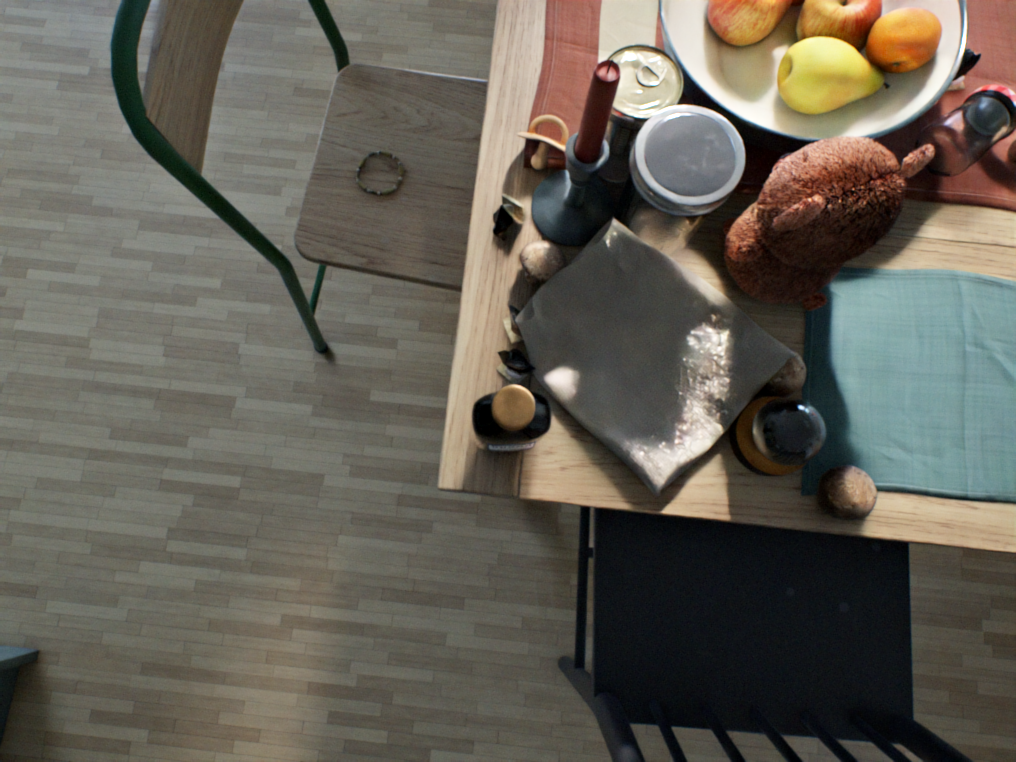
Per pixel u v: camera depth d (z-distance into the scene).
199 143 0.741
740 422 0.601
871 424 0.621
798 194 0.510
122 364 1.388
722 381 0.601
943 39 0.635
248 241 0.855
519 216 0.653
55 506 1.324
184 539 1.312
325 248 0.961
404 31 1.565
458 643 1.273
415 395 1.377
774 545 0.874
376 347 1.399
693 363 0.616
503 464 0.611
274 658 1.265
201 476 1.339
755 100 0.686
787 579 0.865
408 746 1.234
